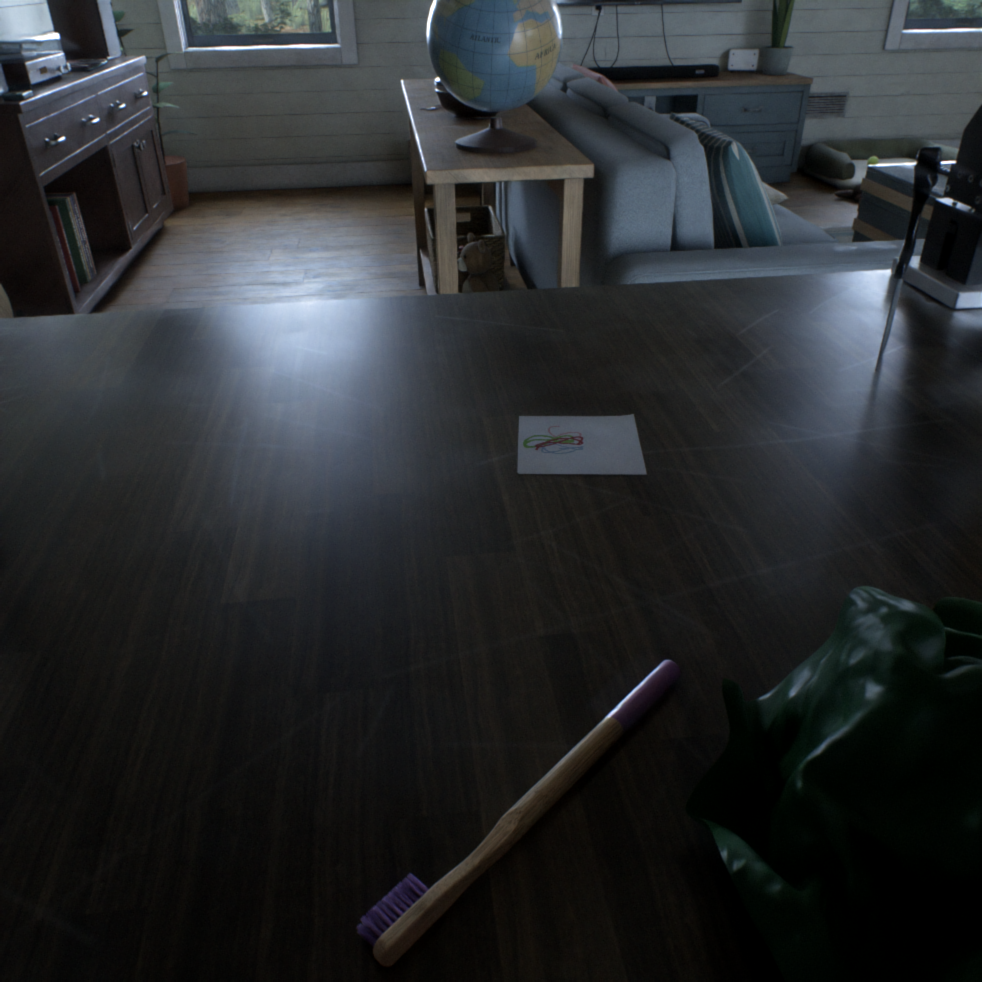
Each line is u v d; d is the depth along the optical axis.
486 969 0.295
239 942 0.304
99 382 0.723
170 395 0.698
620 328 0.813
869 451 0.603
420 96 2.767
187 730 0.390
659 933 0.305
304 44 4.834
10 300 2.907
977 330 0.797
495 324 0.827
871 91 5.305
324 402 0.683
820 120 5.360
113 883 0.325
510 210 3.211
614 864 0.329
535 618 0.453
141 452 0.616
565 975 0.293
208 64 4.772
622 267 1.773
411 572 0.489
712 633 0.441
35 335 0.819
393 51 4.867
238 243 4.145
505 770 0.368
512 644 0.436
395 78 4.942
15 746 0.383
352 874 0.327
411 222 4.442
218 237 4.243
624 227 1.818
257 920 0.311
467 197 4.908
